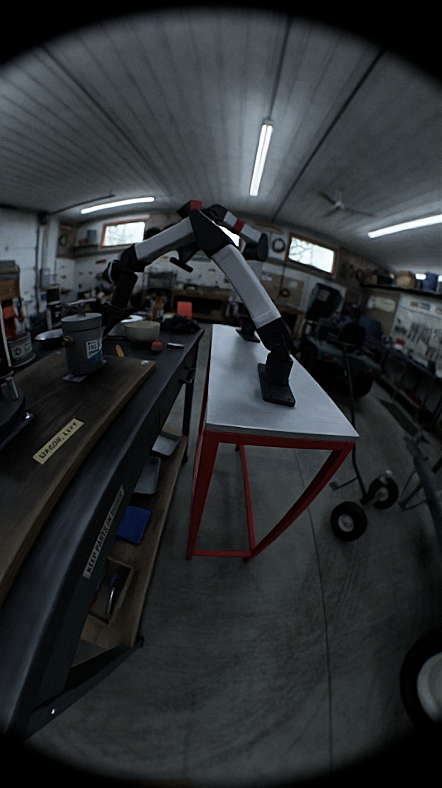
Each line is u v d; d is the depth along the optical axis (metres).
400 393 2.774
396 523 0.885
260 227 4.308
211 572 0.722
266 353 0.697
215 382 0.442
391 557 0.672
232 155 1.602
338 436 0.334
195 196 3.374
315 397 0.453
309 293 5.209
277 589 0.643
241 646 0.396
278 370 0.434
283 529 0.548
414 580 0.475
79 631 0.104
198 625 0.482
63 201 2.551
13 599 0.056
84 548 0.139
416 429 2.116
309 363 2.674
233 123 0.875
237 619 0.515
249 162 1.737
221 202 3.612
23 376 0.324
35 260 3.409
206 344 3.697
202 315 5.433
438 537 0.445
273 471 1.341
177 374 0.511
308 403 0.421
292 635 0.421
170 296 5.734
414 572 0.521
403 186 0.862
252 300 0.395
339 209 1.969
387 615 0.366
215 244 0.344
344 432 0.341
